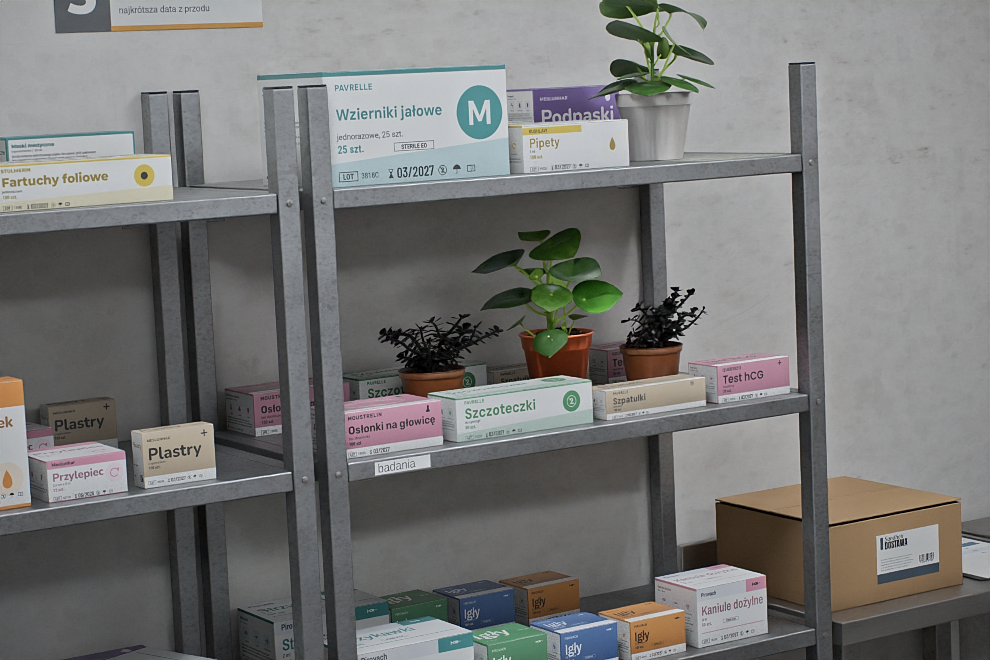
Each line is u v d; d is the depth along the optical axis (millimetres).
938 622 3718
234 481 2998
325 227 3043
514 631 3342
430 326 3361
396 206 3608
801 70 3476
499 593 3630
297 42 3491
